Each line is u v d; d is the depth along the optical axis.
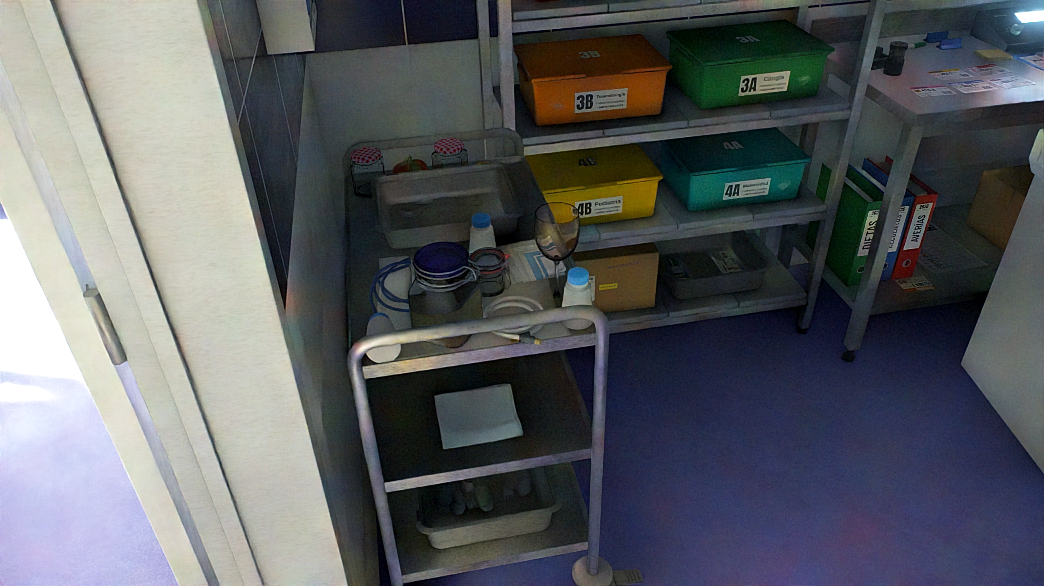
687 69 2.307
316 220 1.975
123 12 0.878
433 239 1.691
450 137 1.966
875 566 2.004
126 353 1.131
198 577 1.428
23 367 2.756
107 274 1.055
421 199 1.859
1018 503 2.151
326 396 1.686
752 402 2.501
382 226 1.658
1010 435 2.354
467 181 1.882
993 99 2.160
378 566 2.046
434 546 1.765
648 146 2.740
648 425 2.432
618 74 2.122
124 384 1.177
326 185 2.416
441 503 1.835
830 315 2.855
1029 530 2.079
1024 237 2.184
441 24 2.369
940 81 2.279
